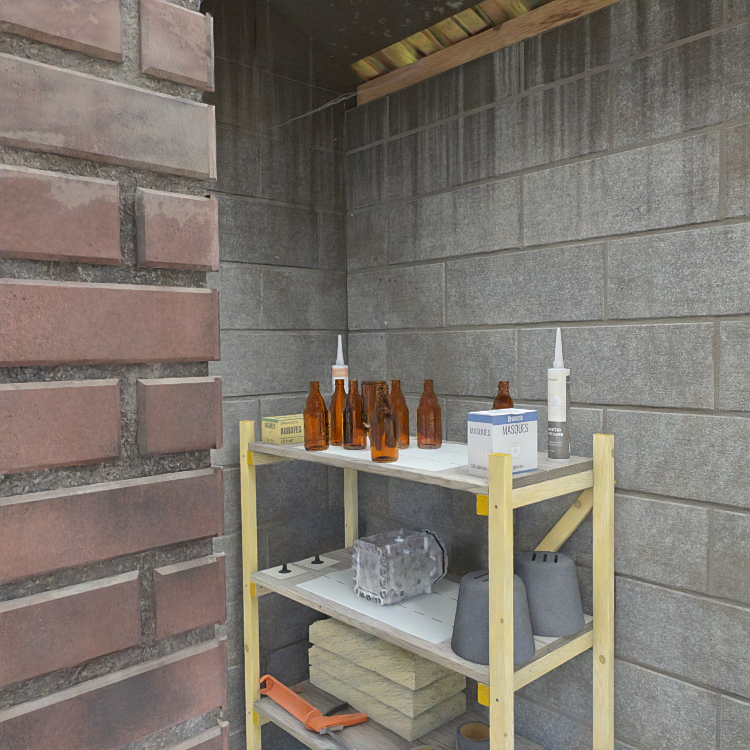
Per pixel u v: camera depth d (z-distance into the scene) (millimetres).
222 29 1987
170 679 407
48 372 362
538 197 1758
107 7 372
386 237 2175
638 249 1569
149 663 400
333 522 2312
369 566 1742
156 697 401
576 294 1689
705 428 1475
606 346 1636
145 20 388
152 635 405
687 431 1503
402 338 2139
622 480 1620
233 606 2055
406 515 2157
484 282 1896
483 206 1887
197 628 420
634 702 1620
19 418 348
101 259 374
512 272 1826
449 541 2028
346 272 2331
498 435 1403
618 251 1605
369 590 1747
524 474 1435
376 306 2219
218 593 427
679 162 1494
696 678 1510
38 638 356
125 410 390
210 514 422
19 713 351
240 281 2047
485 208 1882
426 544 1797
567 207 1698
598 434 1595
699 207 1467
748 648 1428
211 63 414
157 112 393
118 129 378
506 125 1821
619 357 1613
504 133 1827
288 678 2200
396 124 2120
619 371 1614
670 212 1512
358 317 2286
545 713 1804
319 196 2239
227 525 2035
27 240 348
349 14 2044
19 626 350
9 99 341
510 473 1317
